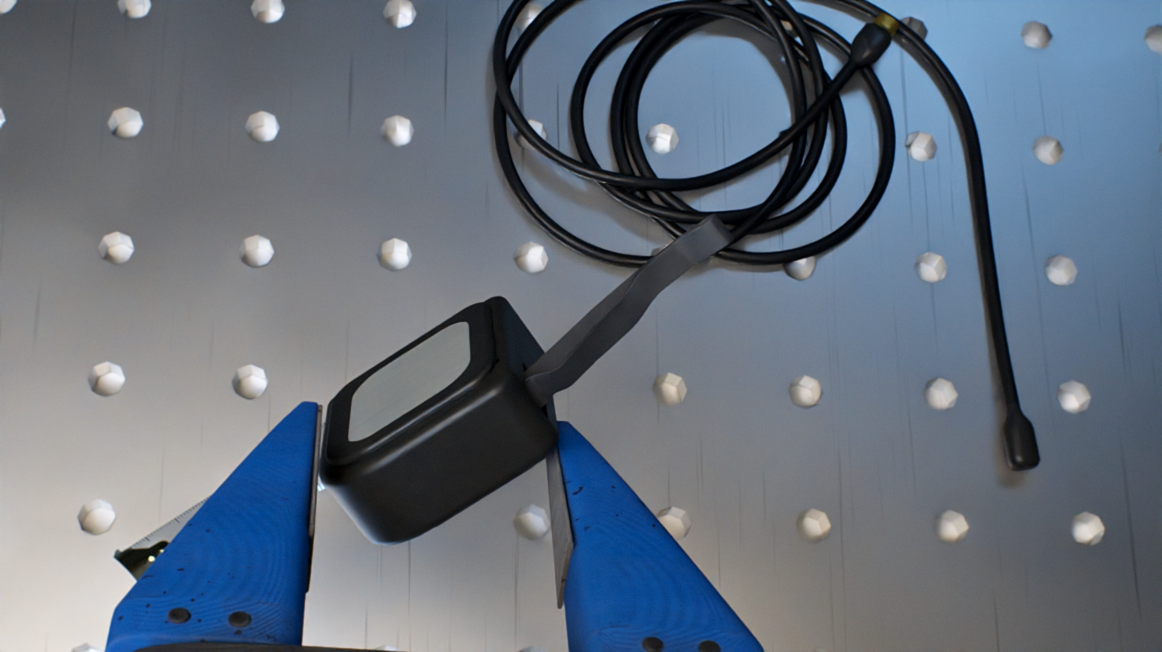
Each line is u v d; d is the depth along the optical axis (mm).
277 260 689
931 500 680
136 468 659
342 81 715
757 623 660
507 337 467
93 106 703
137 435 663
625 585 410
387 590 653
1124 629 671
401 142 722
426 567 657
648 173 708
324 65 716
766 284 703
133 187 693
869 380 694
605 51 723
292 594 392
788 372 692
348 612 649
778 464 680
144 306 679
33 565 645
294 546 408
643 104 723
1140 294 715
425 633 649
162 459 661
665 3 738
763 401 687
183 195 694
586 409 681
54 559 646
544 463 673
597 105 721
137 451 661
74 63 708
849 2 741
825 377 693
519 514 675
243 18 720
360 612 649
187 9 719
